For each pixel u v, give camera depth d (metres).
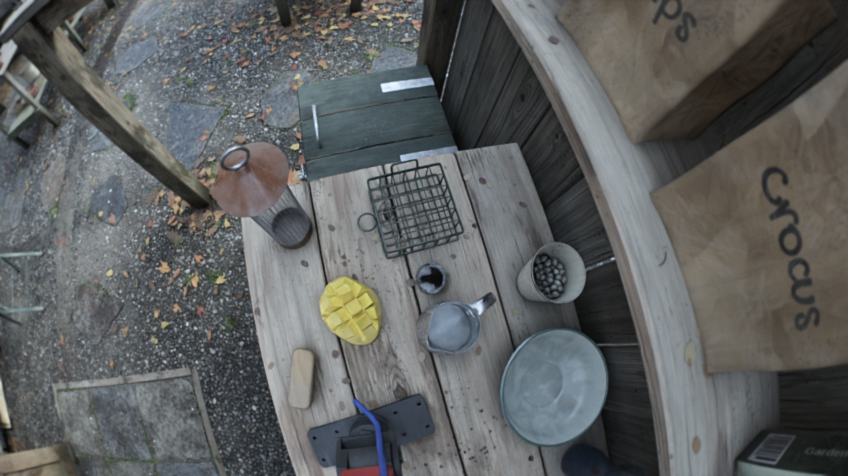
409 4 1.889
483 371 0.533
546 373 0.536
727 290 0.162
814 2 0.058
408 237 0.576
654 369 0.182
